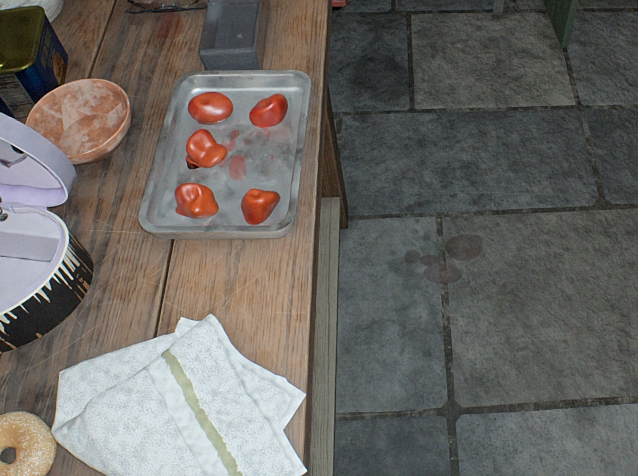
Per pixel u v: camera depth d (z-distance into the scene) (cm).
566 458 145.7
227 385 63.9
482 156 194.0
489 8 232.1
